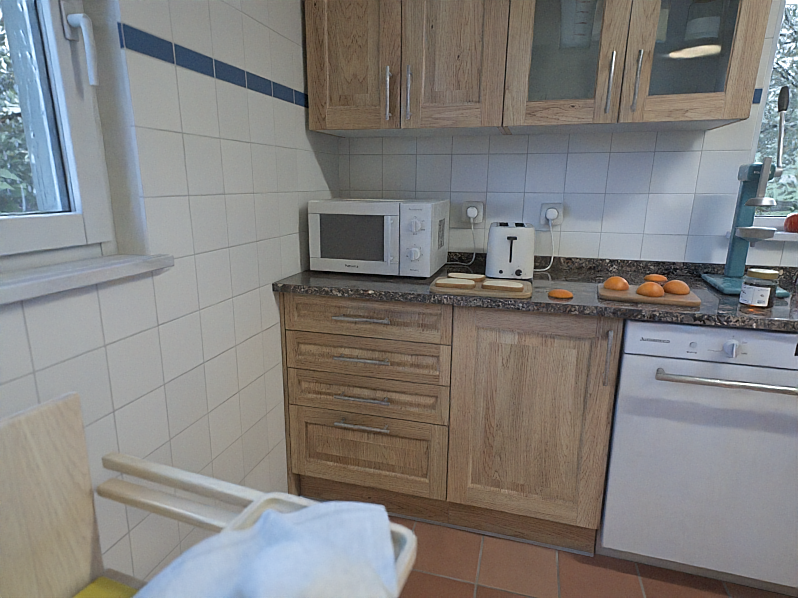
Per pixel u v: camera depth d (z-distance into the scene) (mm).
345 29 1699
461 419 1636
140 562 1185
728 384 1319
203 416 1368
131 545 1153
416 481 1737
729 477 1430
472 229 2004
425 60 1657
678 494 1480
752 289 1368
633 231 1898
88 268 962
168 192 1177
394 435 1722
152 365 1168
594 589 1556
